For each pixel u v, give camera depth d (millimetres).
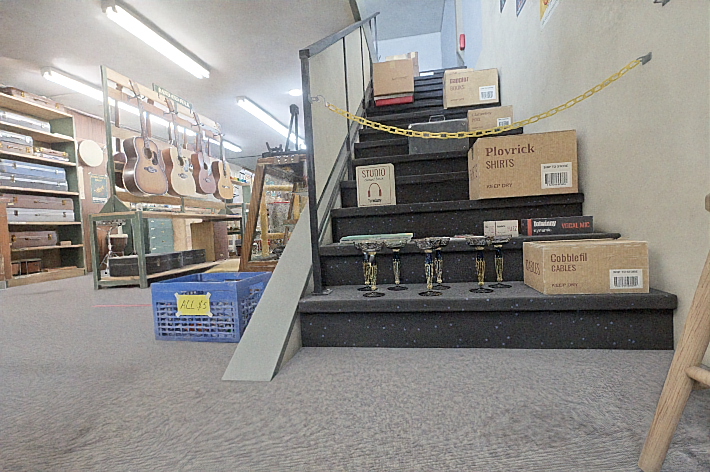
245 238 2391
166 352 1318
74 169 4390
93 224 3085
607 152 1406
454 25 5699
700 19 932
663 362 1000
